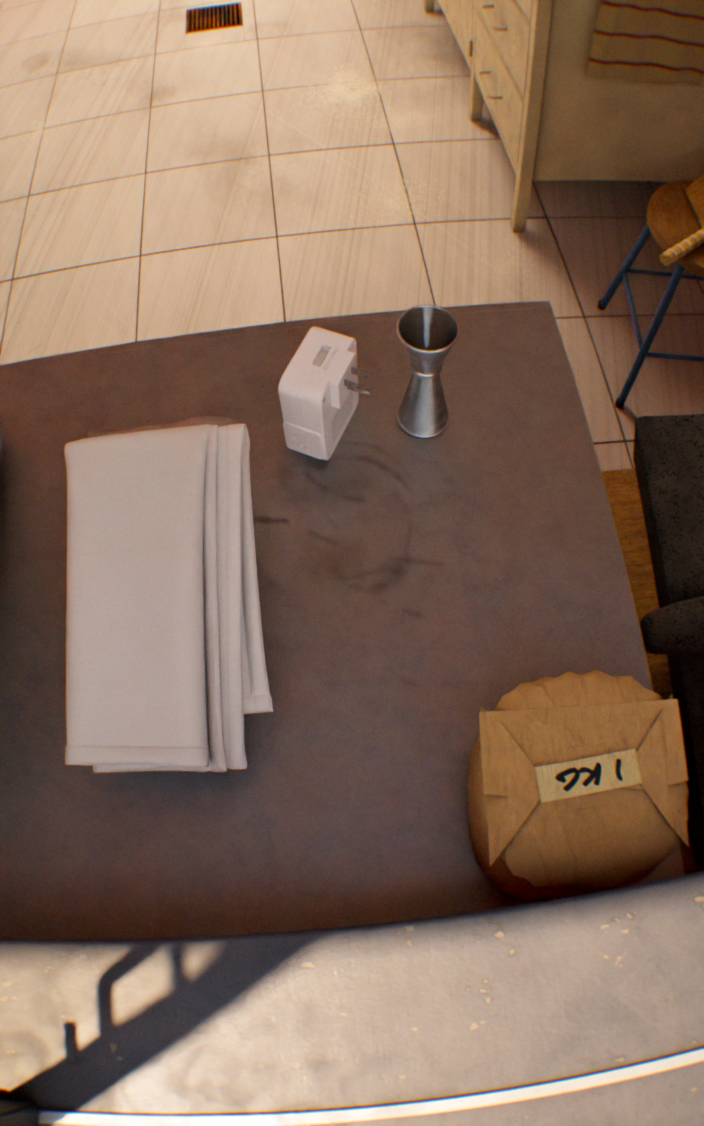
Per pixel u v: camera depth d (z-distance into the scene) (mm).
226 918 572
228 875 585
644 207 2018
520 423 712
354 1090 404
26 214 2205
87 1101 411
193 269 2036
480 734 524
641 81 1474
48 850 602
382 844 584
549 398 720
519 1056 402
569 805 501
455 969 426
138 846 598
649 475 847
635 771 501
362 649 644
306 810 599
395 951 434
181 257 2058
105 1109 408
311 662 644
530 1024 409
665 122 1671
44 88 2498
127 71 2481
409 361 748
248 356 766
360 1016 421
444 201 2066
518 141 1779
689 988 404
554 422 710
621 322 1860
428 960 430
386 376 743
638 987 409
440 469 700
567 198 2045
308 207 2094
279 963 437
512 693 536
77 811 613
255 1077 411
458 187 2086
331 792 603
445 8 2194
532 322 756
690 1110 374
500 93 1829
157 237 2099
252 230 2075
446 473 698
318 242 2035
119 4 2721
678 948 415
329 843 588
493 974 423
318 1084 407
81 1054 423
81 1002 435
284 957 438
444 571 663
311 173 2153
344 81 2336
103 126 2349
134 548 598
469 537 673
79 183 2236
